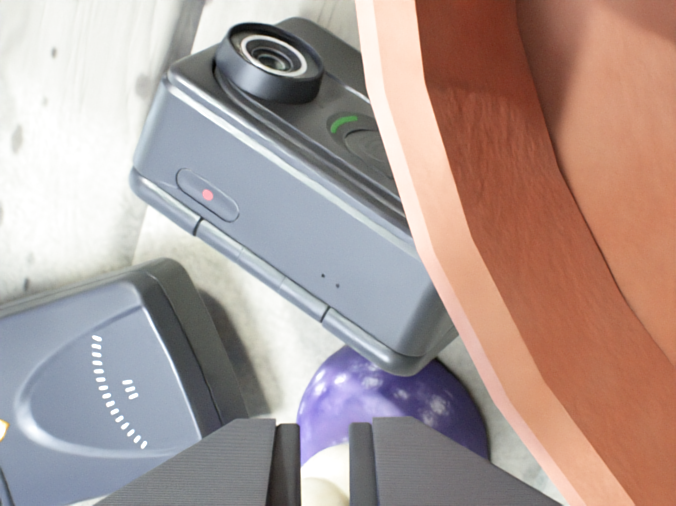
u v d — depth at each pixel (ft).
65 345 1.102
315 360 1.125
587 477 0.491
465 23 0.498
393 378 1.053
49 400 1.123
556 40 0.537
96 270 1.198
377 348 0.895
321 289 0.897
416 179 0.482
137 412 1.097
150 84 1.114
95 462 1.124
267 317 1.133
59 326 1.101
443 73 0.486
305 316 1.116
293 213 0.888
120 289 1.073
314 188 0.876
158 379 1.082
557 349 0.504
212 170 0.905
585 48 0.538
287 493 0.400
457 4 0.492
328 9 1.022
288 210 0.889
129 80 1.120
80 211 1.185
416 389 1.049
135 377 1.089
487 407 1.067
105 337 1.088
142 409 1.095
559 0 0.534
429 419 1.044
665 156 0.553
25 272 1.233
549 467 0.498
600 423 0.500
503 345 0.490
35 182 1.196
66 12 1.126
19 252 1.230
